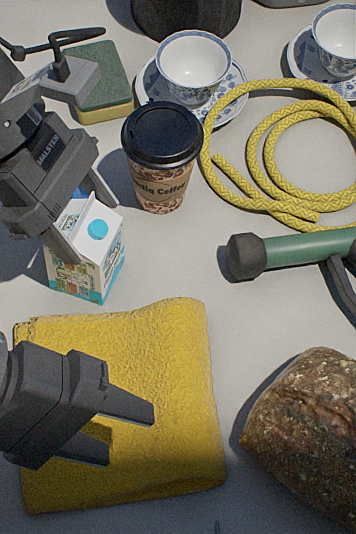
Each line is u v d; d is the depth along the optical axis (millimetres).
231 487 950
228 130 1167
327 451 886
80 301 1047
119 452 946
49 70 793
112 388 811
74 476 934
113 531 926
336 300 1056
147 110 1030
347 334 1036
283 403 917
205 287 1060
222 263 1075
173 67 1176
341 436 894
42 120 909
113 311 1042
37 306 1043
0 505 935
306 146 1158
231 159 1146
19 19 1247
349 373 931
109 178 1128
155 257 1077
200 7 1172
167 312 993
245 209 1111
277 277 1068
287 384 932
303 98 1195
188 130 1019
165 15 1188
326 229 1087
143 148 1004
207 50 1165
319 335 1034
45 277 1061
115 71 1166
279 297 1056
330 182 1133
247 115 1179
